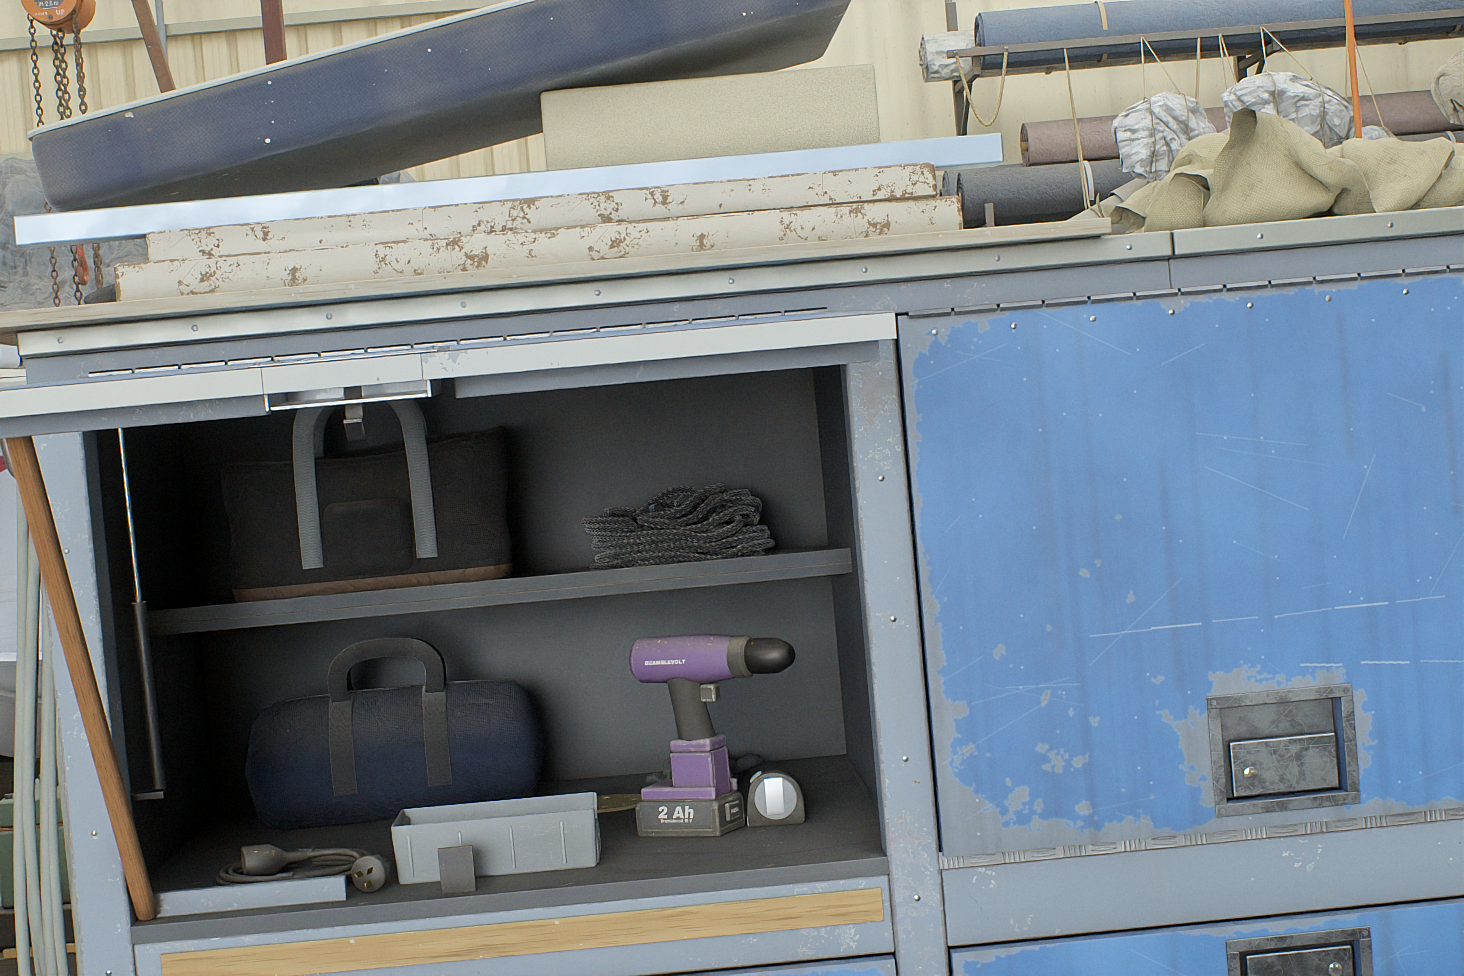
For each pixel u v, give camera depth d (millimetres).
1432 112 12873
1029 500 2785
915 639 2799
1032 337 2780
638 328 2772
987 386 2780
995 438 2782
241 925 2784
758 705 3640
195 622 3201
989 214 12576
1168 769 2799
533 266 2686
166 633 3200
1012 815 2794
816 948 2807
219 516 3606
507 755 3349
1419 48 13642
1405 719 2807
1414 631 2804
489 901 2793
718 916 2800
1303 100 11925
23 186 9012
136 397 2151
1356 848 2825
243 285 2722
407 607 3210
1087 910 2816
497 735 3354
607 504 3625
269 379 2155
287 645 3614
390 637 3454
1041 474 2785
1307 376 2792
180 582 3492
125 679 3079
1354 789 2805
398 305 2751
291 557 3295
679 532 3274
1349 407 2795
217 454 3603
